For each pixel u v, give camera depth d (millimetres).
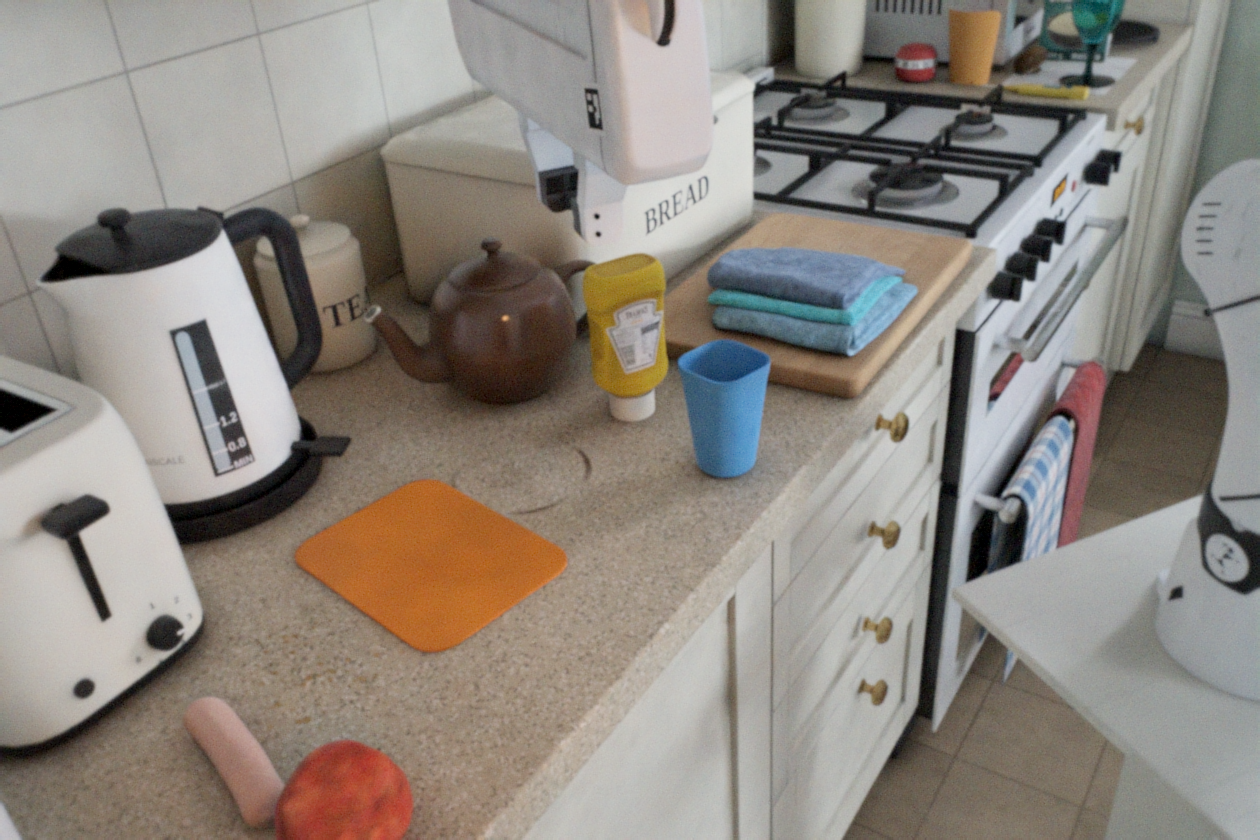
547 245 1108
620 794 891
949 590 1574
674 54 369
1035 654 924
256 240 1155
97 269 899
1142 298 2426
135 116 1008
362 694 737
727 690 1035
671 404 1033
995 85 1859
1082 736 1826
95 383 847
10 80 908
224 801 667
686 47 370
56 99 944
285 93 1141
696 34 370
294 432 945
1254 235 757
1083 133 1650
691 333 1106
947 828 1691
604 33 364
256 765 657
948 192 1469
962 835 1679
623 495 913
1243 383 793
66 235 980
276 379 921
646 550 849
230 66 1079
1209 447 2510
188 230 845
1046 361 1755
